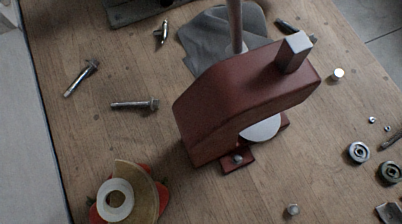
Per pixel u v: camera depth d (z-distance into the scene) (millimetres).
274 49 295
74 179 480
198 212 454
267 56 292
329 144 486
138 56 562
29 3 620
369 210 446
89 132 509
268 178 469
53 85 545
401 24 1616
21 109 448
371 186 459
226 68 283
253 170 474
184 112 320
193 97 307
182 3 597
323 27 571
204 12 556
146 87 537
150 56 561
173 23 588
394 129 491
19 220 335
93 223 415
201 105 298
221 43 541
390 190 456
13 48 509
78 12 606
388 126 489
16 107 435
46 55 570
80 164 489
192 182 471
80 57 566
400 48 1561
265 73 283
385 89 518
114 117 517
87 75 551
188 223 449
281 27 574
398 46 1566
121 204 392
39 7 615
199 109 301
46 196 416
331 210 448
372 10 1658
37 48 577
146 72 549
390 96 513
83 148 498
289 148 486
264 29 554
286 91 277
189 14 594
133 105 510
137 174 403
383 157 475
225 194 462
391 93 515
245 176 471
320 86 525
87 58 564
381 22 1626
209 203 458
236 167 466
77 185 476
